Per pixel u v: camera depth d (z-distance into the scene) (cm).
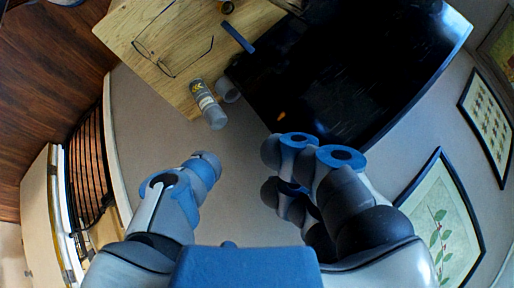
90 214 184.4
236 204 45.3
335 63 27.6
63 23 41.6
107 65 79.9
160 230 5.1
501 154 24.5
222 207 45.8
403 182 37.4
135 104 66.7
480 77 35.4
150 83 35.3
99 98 90.3
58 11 34.7
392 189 37.7
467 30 13.3
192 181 8.4
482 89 34.4
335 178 5.7
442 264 24.7
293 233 40.2
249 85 35.0
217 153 51.1
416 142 39.5
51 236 50.0
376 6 24.0
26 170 69.5
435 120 39.4
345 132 25.9
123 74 78.5
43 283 35.0
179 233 5.5
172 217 5.9
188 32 30.8
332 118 27.1
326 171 6.4
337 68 27.4
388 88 23.0
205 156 10.5
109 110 68.7
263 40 35.0
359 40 25.7
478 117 33.0
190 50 34.8
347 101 26.2
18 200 70.2
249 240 41.6
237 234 42.7
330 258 5.6
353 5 26.3
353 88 25.9
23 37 25.8
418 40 20.1
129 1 18.7
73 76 67.2
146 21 23.7
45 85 54.7
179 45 32.2
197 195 8.4
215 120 37.0
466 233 24.5
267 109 32.6
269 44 34.2
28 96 47.5
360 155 6.8
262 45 34.9
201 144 53.1
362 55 25.4
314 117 28.5
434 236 29.1
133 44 23.3
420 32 19.7
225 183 47.8
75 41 54.2
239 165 48.6
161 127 58.8
